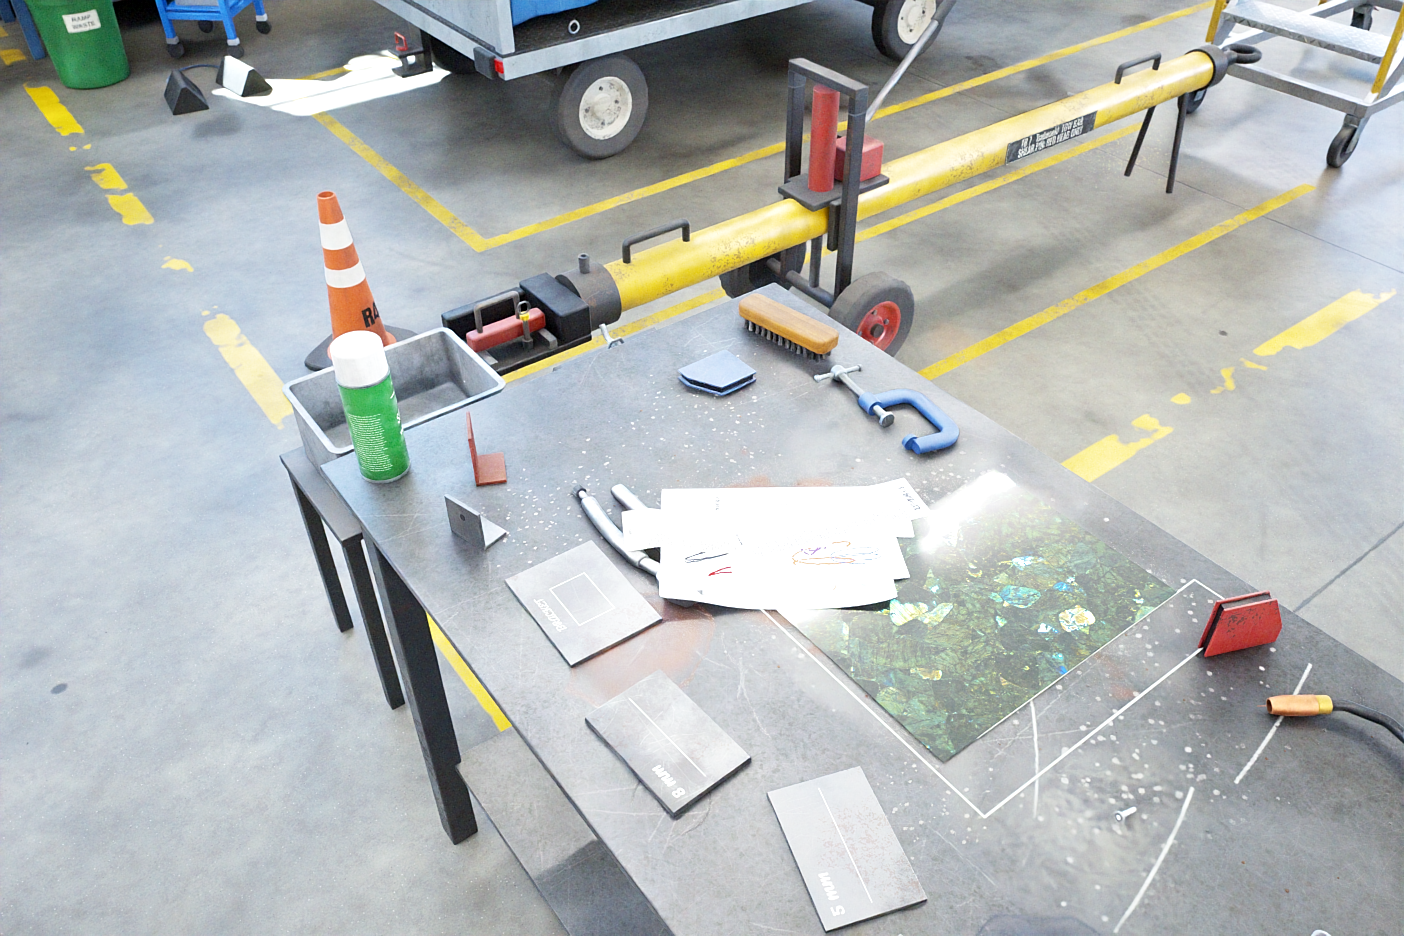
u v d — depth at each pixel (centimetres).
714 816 108.7
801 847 105.5
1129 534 139.2
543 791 185.7
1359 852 105.3
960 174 326.0
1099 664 123.2
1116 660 123.6
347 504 145.0
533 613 128.8
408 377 218.0
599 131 420.7
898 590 131.7
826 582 132.6
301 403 206.4
